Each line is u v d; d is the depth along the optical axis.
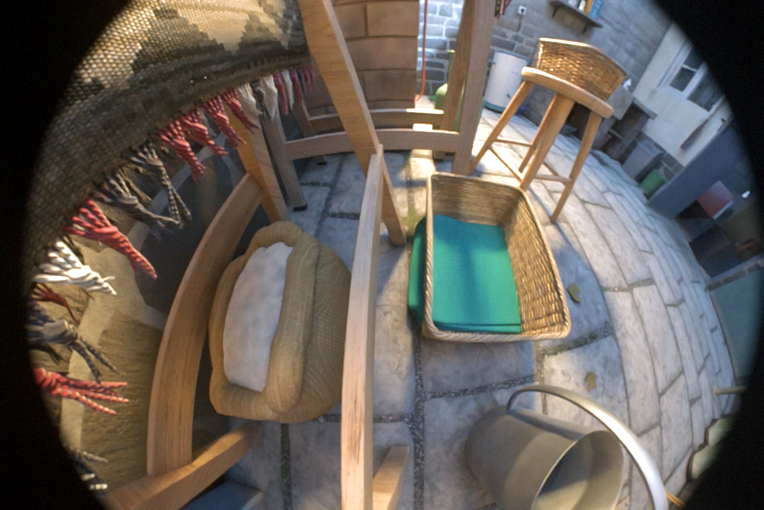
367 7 0.248
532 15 0.545
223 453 0.142
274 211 0.369
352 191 0.632
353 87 0.167
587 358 0.326
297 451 0.261
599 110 0.187
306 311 0.193
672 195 0.529
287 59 0.090
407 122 0.549
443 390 0.335
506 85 1.051
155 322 0.168
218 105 0.053
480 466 0.195
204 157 0.251
